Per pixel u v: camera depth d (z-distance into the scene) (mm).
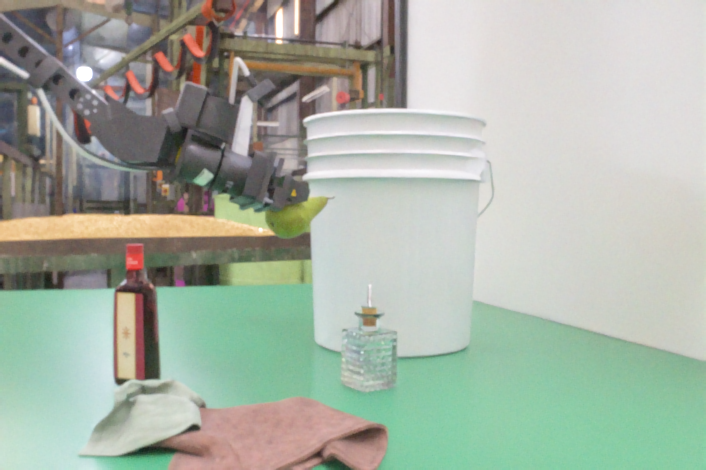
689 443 629
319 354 1023
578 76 1257
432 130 979
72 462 572
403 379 876
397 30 2029
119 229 2444
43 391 793
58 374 876
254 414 640
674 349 1035
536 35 1385
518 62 1451
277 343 1103
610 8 1168
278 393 804
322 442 583
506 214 1505
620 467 572
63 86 817
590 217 1229
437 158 986
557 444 631
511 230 1485
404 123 970
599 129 1202
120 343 814
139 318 804
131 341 808
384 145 975
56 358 968
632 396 795
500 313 1442
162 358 982
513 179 1476
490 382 862
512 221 1481
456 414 726
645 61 1089
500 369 933
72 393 787
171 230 2546
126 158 815
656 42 1065
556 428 678
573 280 1277
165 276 9535
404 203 980
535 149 1395
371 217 988
